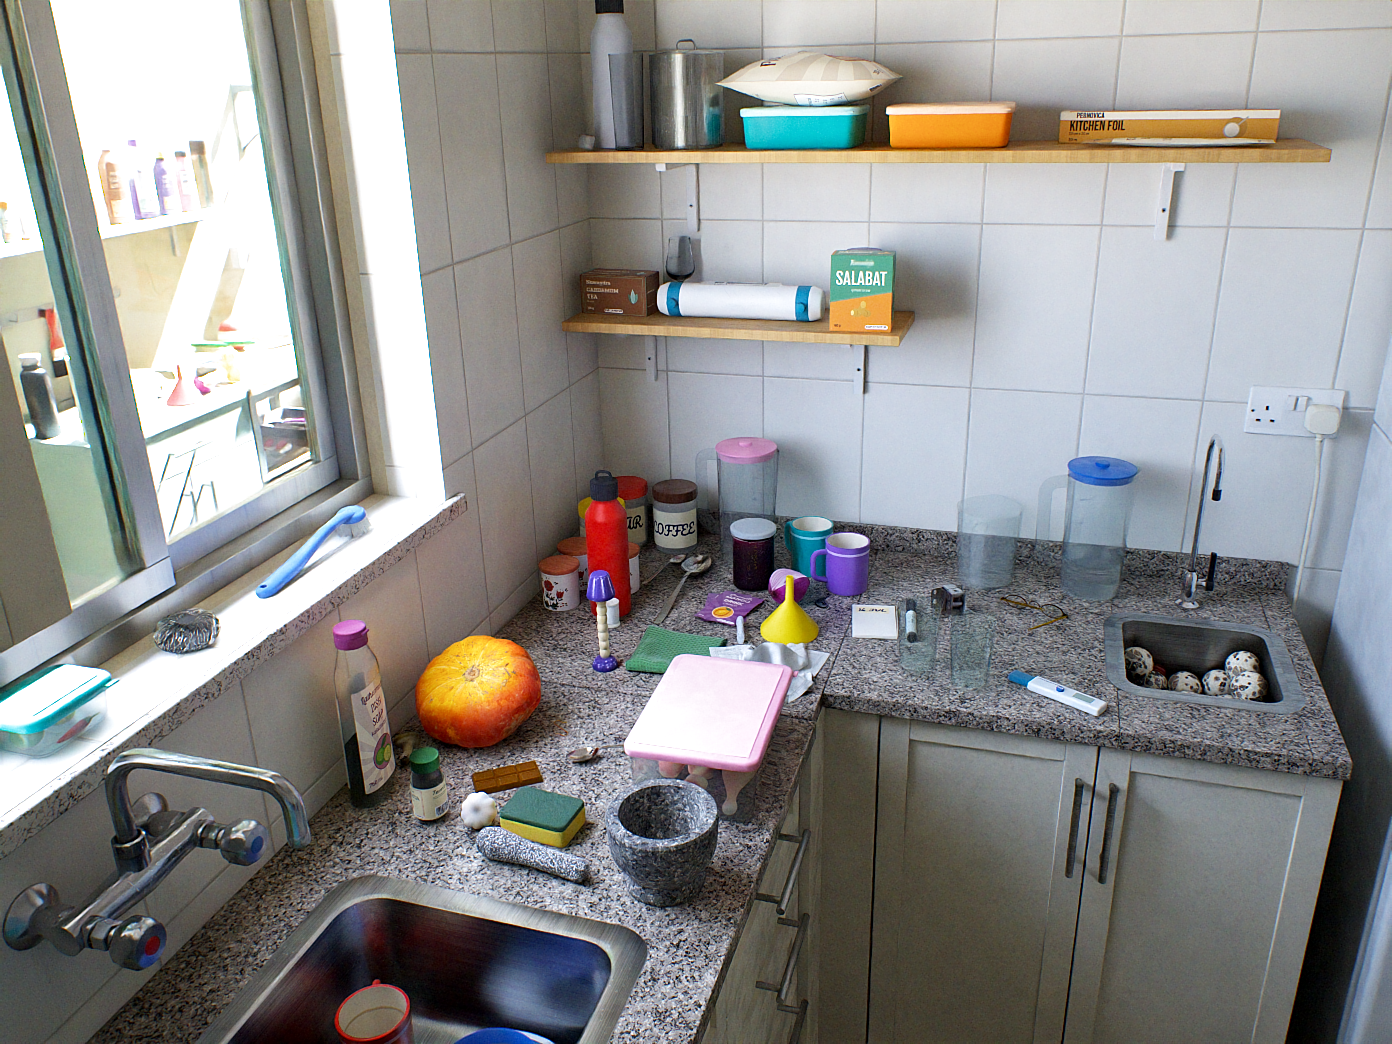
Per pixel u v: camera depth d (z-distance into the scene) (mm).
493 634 1962
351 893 1347
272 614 1403
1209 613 1964
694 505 2365
